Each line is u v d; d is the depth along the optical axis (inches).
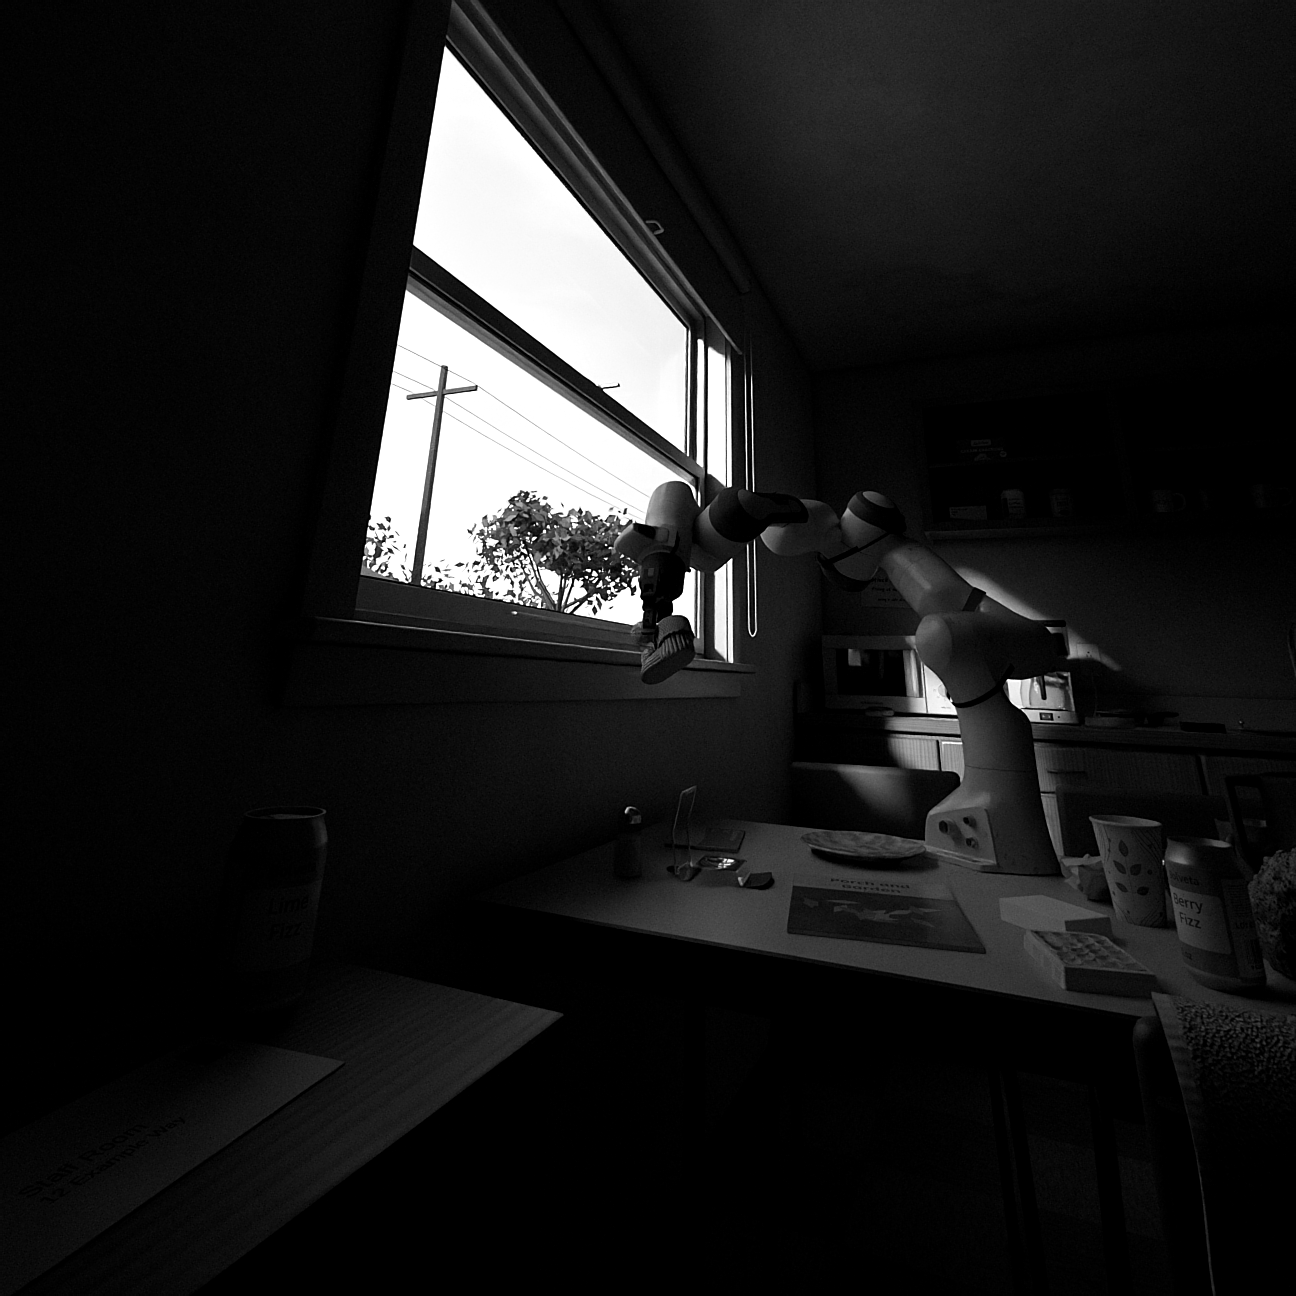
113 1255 11.93
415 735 36.43
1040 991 27.56
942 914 35.87
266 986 19.68
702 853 47.66
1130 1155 69.54
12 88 23.39
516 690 43.60
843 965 29.54
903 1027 29.31
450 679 38.40
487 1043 19.19
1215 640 108.19
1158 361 122.96
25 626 22.14
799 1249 56.49
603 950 33.09
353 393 34.24
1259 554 109.42
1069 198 92.13
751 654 89.27
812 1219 59.71
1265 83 73.92
